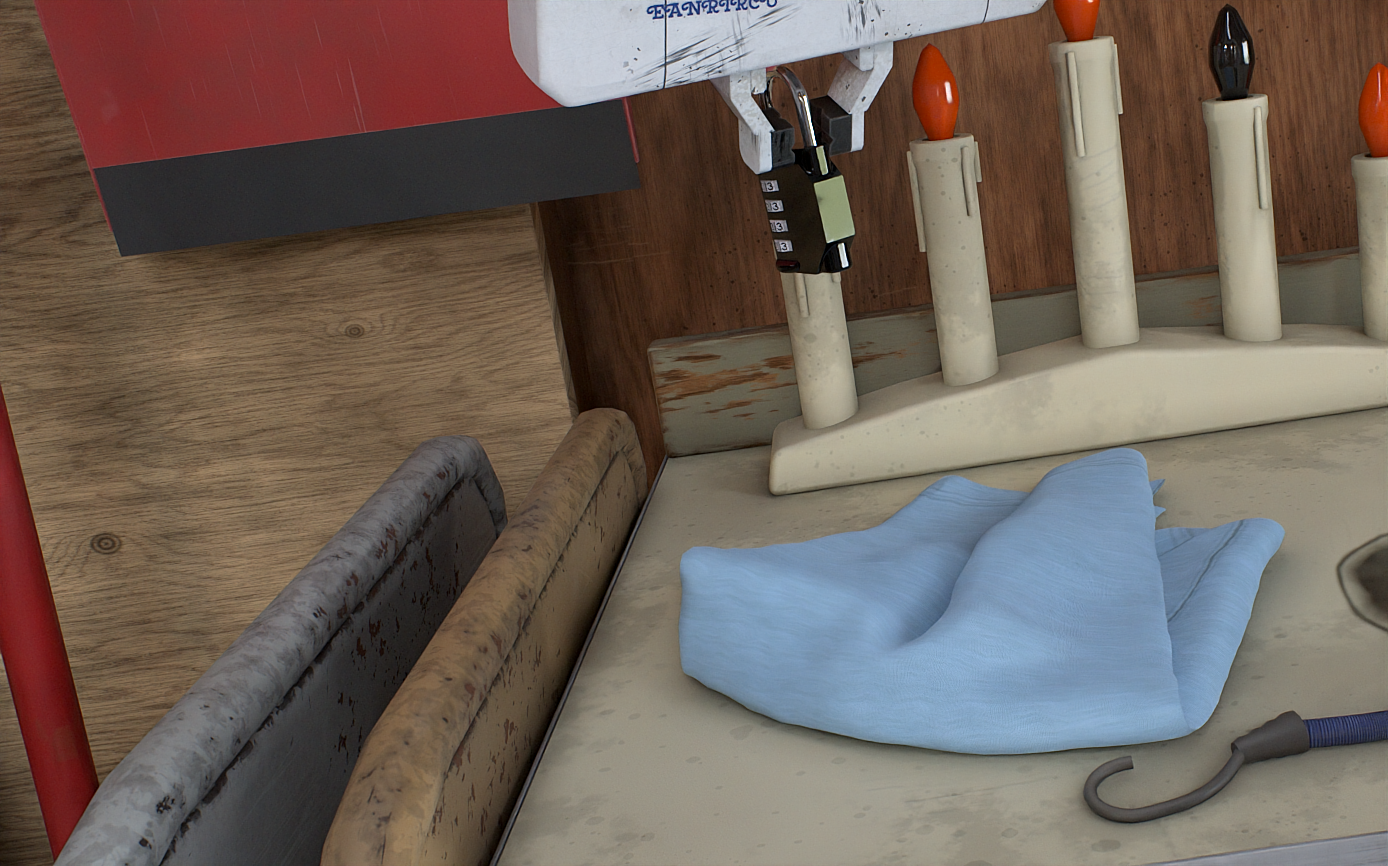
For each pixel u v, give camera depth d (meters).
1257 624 0.543
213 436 0.808
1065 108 0.724
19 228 0.776
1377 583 0.562
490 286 0.795
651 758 0.504
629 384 0.923
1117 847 0.422
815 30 0.558
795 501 0.733
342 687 0.533
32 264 0.781
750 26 0.544
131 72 0.714
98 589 0.825
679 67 0.539
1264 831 0.420
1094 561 0.572
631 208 0.897
